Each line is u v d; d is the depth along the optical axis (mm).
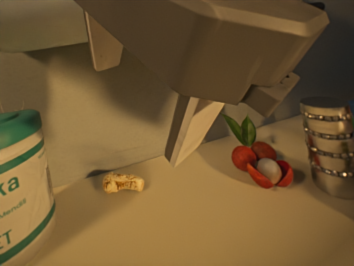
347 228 189
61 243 227
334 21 480
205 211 236
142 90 375
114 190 292
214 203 245
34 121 239
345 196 219
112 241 218
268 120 435
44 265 205
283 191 245
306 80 460
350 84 489
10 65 328
